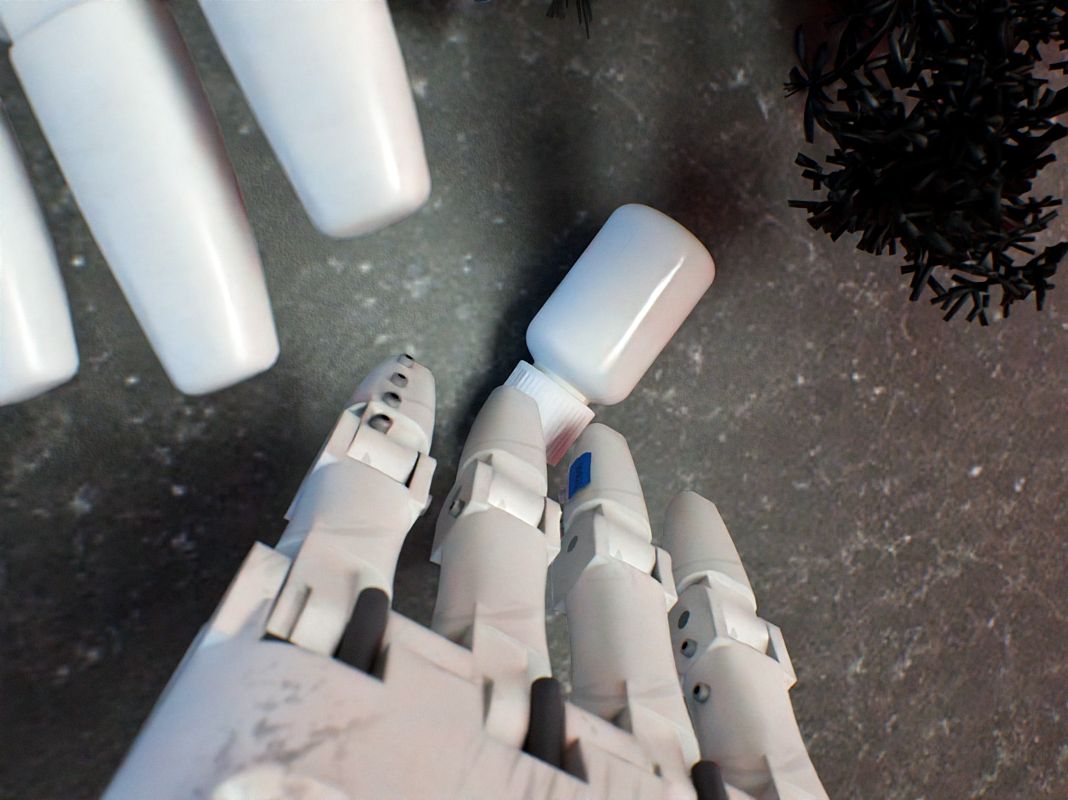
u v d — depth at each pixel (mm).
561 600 131
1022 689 259
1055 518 260
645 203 205
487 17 189
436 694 78
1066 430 259
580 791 77
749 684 122
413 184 70
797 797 105
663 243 176
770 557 224
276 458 179
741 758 111
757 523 222
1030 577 257
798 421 225
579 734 89
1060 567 262
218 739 62
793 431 224
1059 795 267
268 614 77
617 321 176
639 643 114
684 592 144
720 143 211
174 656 174
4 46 157
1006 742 258
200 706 66
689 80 207
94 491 167
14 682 164
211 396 173
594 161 200
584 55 197
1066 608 264
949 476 244
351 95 68
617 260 177
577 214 199
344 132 68
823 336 226
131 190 76
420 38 184
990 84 127
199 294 77
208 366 78
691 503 167
